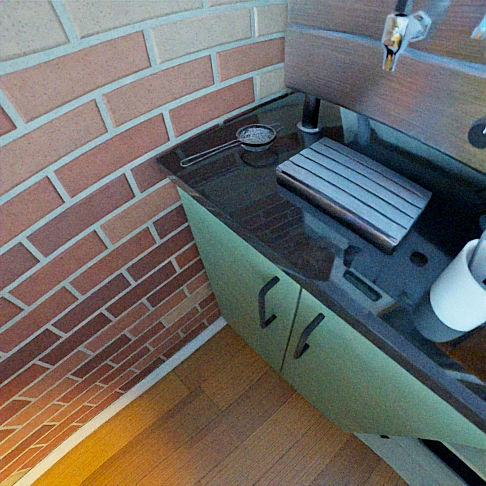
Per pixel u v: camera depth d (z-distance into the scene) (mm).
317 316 372
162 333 868
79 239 461
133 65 350
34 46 250
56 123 319
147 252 615
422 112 296
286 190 399
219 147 438
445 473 499
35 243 391
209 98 489
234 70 485
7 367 462
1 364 448
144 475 791
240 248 466
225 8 387
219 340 1142
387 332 256
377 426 491
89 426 842
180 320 903
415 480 660
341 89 368
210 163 452
